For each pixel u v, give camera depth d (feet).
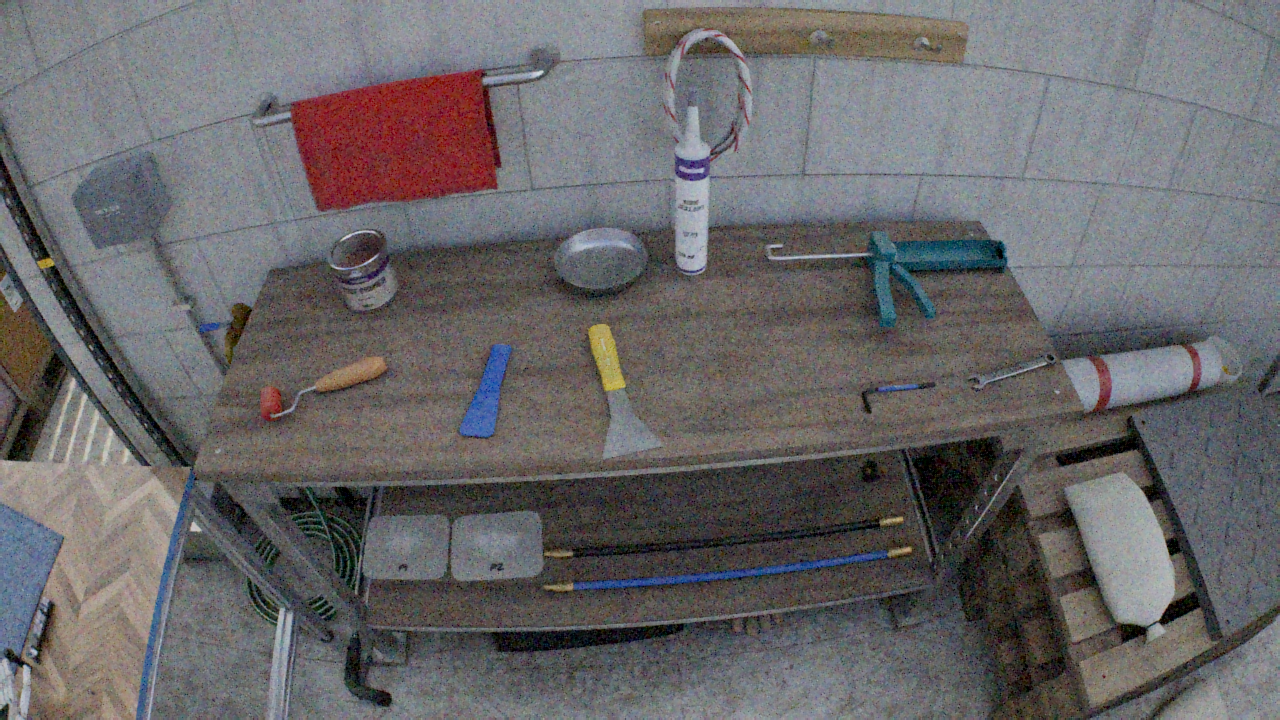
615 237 3.678
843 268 3.585
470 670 4.770
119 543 2.911
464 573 4.568
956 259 3.599
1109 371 4.157
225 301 4.054
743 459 2.892
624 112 3.381
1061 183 3.756
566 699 4.620
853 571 4.473
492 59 3.103
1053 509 3.890
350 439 2.937
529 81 2.957
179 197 3.417
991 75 3.224
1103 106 3.314
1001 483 3.446
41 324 4.334
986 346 3.177
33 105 2.686
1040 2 2.862
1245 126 3.277
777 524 4.765
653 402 3.033
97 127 2.940
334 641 4.882
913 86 3.297
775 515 4.816
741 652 4.828
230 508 5.487
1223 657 4.020
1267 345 5.244
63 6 2.315
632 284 3.546
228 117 3.106
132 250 3.635
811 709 4.473
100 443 6.217
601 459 2.843
